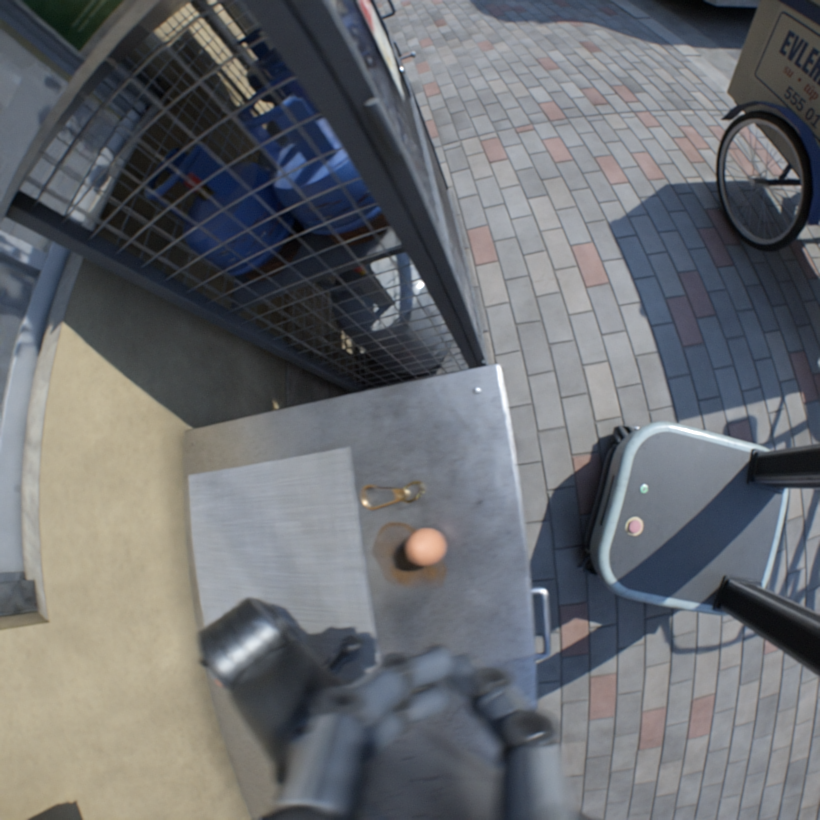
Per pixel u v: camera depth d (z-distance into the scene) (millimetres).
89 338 395
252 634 181
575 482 1026
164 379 536
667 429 737
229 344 717
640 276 1065
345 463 416
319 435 442
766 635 370
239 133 785
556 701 863
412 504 383
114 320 442
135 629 364
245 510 455
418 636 346
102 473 391
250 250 498
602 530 761
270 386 840
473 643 325
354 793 57
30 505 301
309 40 179
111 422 422
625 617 866
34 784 124
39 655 214
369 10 359
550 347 1139
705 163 1015
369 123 274
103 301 421
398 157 321
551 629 940
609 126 1218
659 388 980
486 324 1237
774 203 867
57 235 284
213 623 188
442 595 349
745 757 507
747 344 879
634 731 726
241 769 372
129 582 385
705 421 901
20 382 352
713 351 925
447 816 75
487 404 378
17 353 348
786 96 435
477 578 341
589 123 1257
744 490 624
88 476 368
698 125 1045
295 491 432
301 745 102
